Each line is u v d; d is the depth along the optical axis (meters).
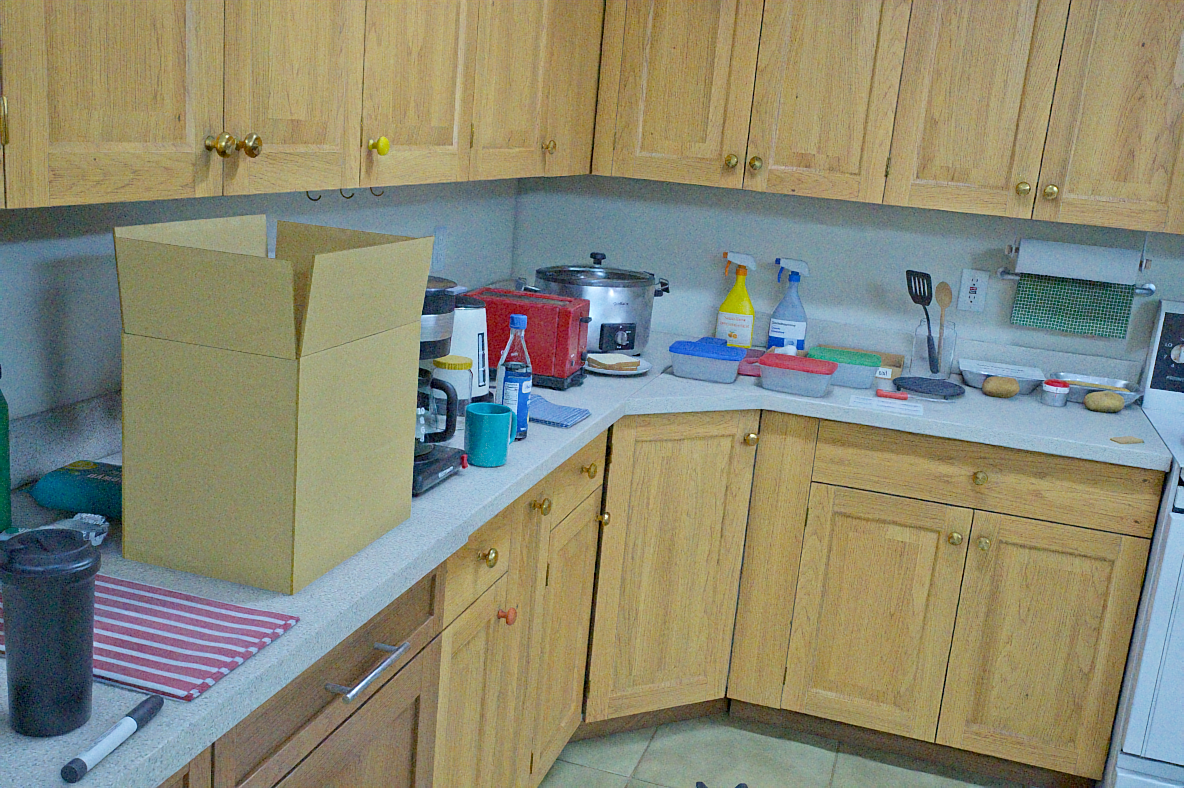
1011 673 2.797
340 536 1.550
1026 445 2.647
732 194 3.360
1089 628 2.727
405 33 2.023
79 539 1.119
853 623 2.887
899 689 2.888
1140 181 2.754
